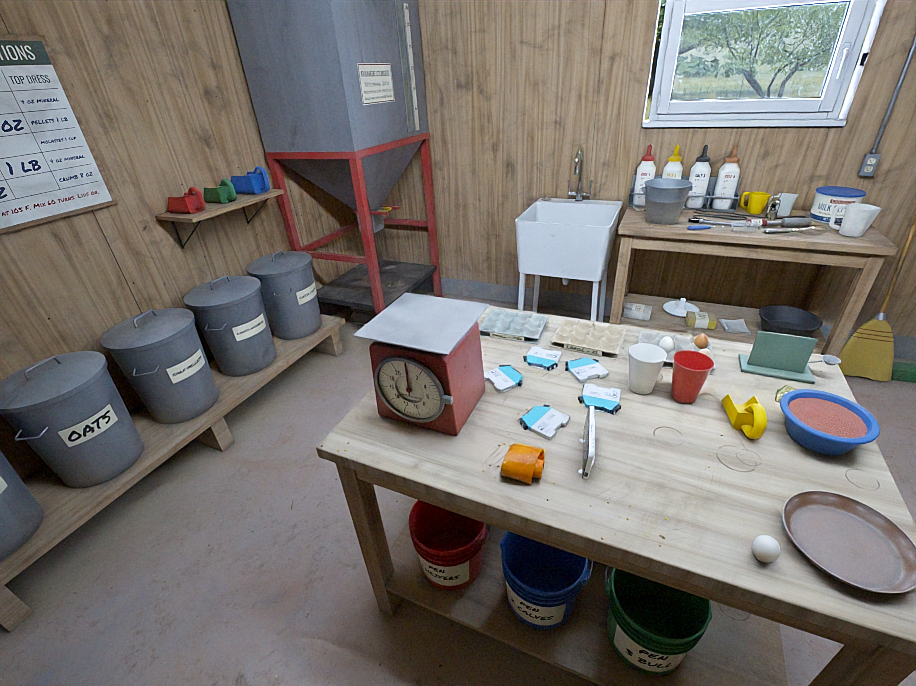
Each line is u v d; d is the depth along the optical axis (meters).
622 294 2.580
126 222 2.065
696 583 0.773
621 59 2.467
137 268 2.148
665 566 0.784
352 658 1.419
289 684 1.364
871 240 2.004
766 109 2.313
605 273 2.975
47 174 1.744
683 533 0.825
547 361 1.325
